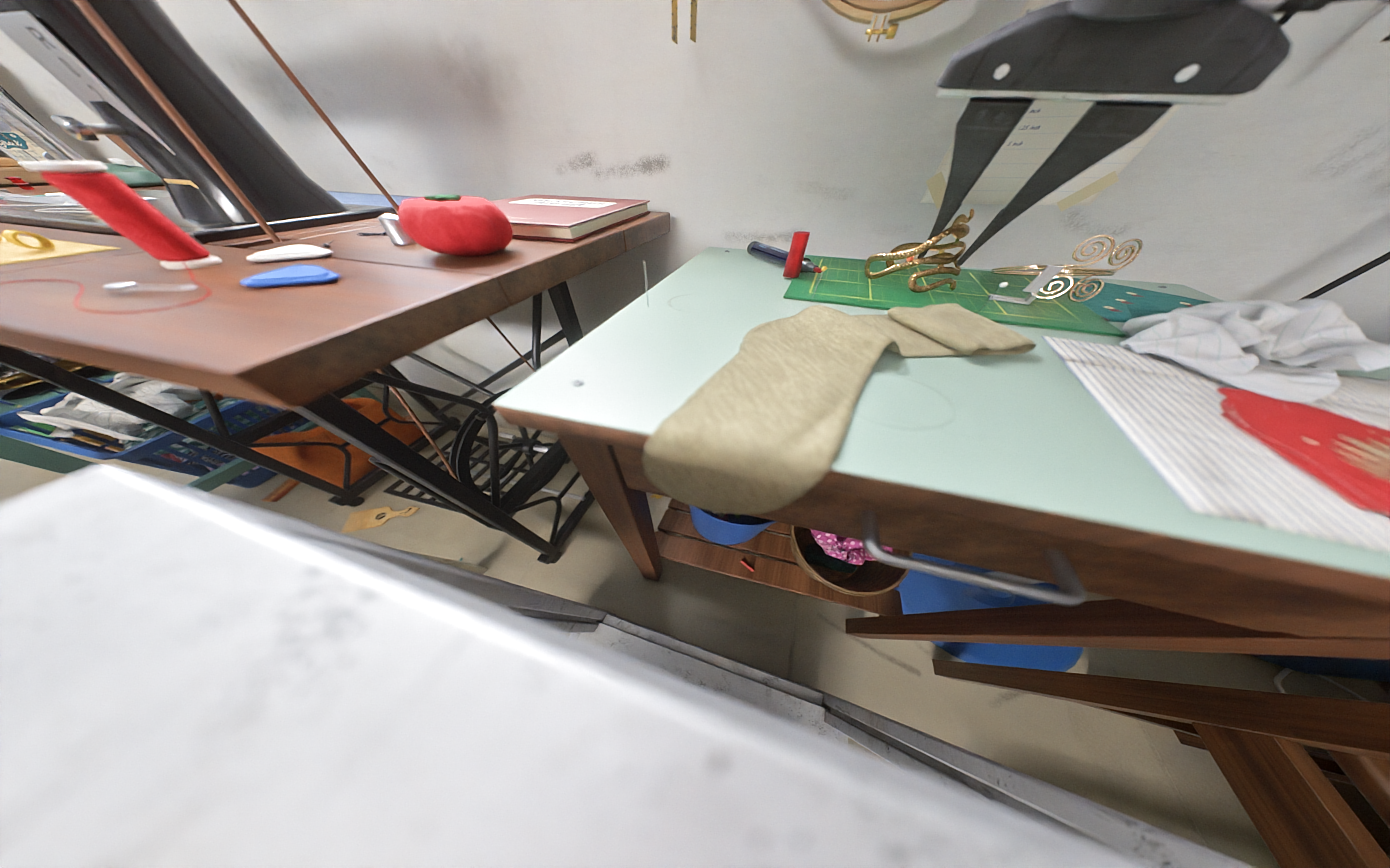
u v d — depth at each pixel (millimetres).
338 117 406
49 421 654
